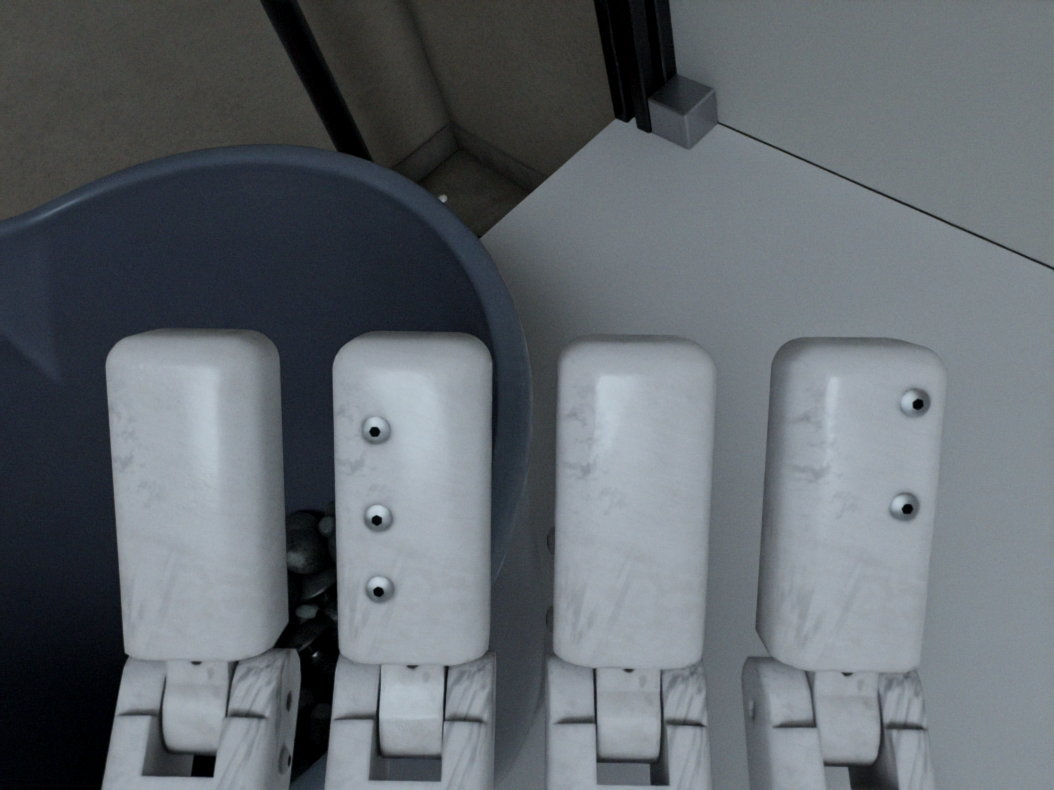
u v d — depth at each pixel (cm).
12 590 44.4
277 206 41.2
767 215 66.9
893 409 7.7
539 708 51.1
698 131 71.8
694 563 8.0
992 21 50.0
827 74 61.4
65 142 135.2
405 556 8.0
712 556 53.6
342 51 158.6
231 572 8.1
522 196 177.0
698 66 70.5
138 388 7.8
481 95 165.2
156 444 7.9
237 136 153.6
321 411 52.7
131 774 8.0
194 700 8.4
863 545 7.9
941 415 7.8
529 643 39.1
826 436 7.8
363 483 7.9
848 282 62.0
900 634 8.1
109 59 133.2
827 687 8.4
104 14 129.5
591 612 8.1
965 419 54.6
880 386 7.7
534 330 66.1
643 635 8.1
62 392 45.5
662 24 68.4
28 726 42.1
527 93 152.0
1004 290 58.8
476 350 7.9
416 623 8.1
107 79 134.5
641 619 8.1
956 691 46.6
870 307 60.5
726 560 53.3
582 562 8.0
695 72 71.3
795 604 8.1
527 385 29.6
